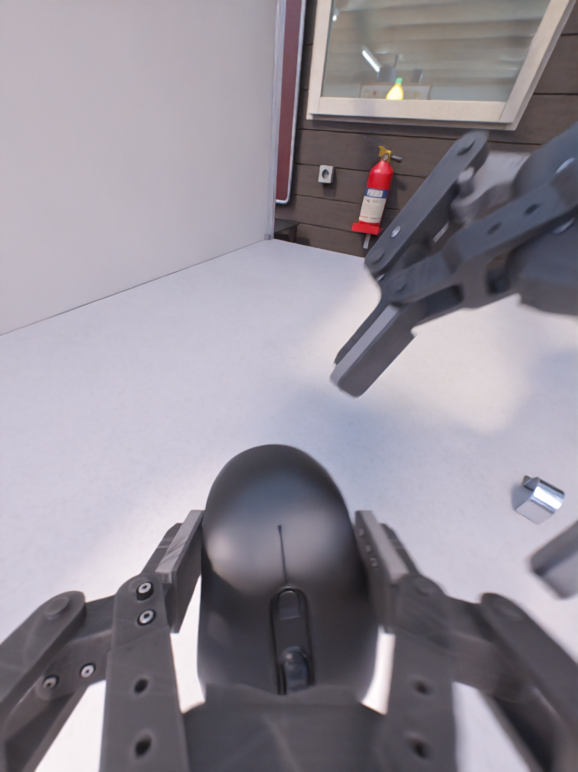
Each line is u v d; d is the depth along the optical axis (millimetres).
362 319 589
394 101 1187
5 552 224
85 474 278
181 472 287
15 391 357
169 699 50
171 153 596
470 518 273
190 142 627
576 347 561
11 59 362
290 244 1011
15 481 268
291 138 1416
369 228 1393
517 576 237
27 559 221
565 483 312
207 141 666
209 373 414
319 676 94
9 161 391
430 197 108
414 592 78
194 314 551
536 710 68
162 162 585
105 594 208
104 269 556
